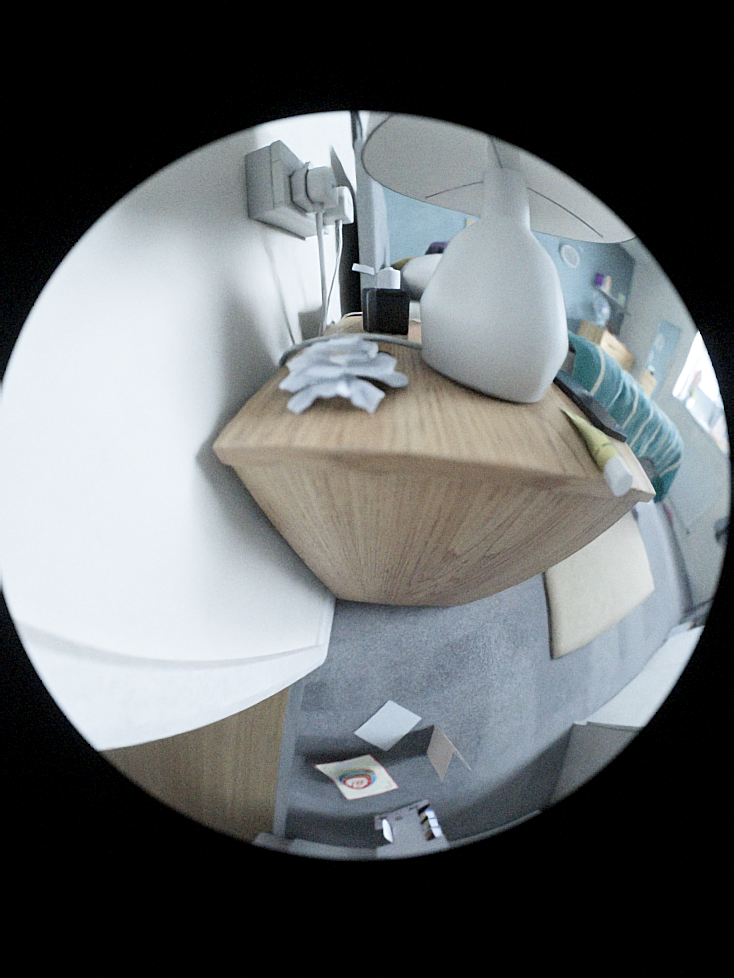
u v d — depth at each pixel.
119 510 0.053
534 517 0.119
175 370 0.075
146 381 0.058
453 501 0.117
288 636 0.249
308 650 0.295
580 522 0.117
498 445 0.087
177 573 0.088
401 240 0.987
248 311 0.117
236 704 0.093
